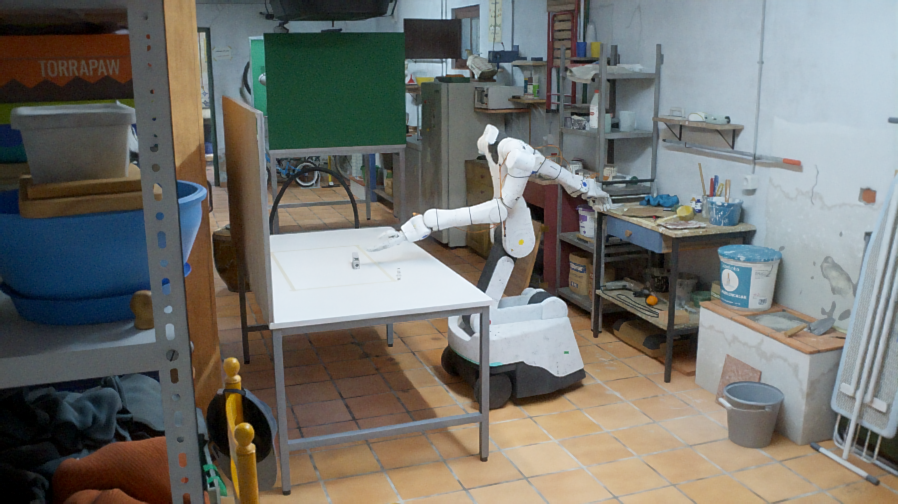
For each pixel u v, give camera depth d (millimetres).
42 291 902
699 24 4526
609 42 5440
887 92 3374
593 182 4403
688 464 3394
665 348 4587
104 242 881
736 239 4389
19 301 925
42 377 838
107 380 1232
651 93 5031
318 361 4592
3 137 1488
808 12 3752
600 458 3458
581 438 3642
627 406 3971
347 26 10881
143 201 834
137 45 800
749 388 3671
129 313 941
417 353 4708
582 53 5431
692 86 4638
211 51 10449
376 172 9670
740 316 3900
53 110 1008
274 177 6769
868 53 3448
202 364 3473
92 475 1026
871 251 3328
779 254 3954
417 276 3628
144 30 799
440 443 3608
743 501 3099
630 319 4901
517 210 3933
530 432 3707
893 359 3190
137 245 905
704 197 4381
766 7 4012
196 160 3288
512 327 3967
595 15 5580
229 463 2094
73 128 897
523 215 3950
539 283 5559
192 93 3228
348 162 10777
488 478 3303
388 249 4138
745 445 3528
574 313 5417
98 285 906
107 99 1534
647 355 4645
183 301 869
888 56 3351
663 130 4946
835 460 3380
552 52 5968
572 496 3158
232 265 5802
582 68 4966
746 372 3812
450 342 4139
